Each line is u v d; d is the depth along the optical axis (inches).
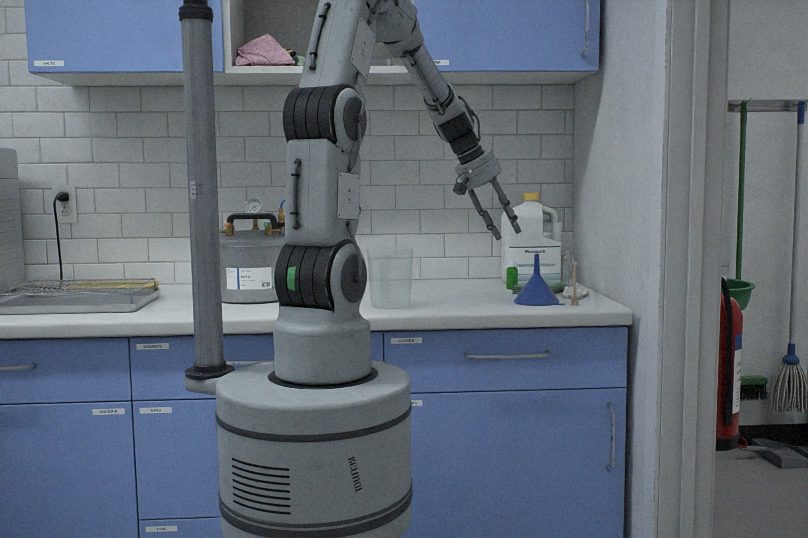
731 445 78.72
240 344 74.73
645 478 73.91
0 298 86.96
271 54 83.89
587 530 78.98
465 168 74.83
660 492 71.66
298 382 53.51
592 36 84.20
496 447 77.42
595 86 88.86
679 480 71.64
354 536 50.65
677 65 67.38
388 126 96.40
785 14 134.11
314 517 49.77
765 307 139.76
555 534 78.82
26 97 93.44
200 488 76.07
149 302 82.54
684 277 69.52
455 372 76.31
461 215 98.19
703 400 70.92
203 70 54.96
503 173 97.91
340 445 49.63
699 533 72.35
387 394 51.53
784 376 137.45
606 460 78.27
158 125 94.73
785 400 139.09
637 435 77.23
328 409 49.16
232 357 74.82
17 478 74.87
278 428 49.25
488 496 77.94
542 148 97.86
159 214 95.92
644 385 75.08
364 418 50.21
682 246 69.20
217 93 94.72
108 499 75.64
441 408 76.63
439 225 98.16
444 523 77.98
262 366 59.14
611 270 84.34
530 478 78.00
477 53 83.67
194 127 55.23
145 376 74.52
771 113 135.89
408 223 97.90
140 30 81.32
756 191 137.28
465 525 78.13
